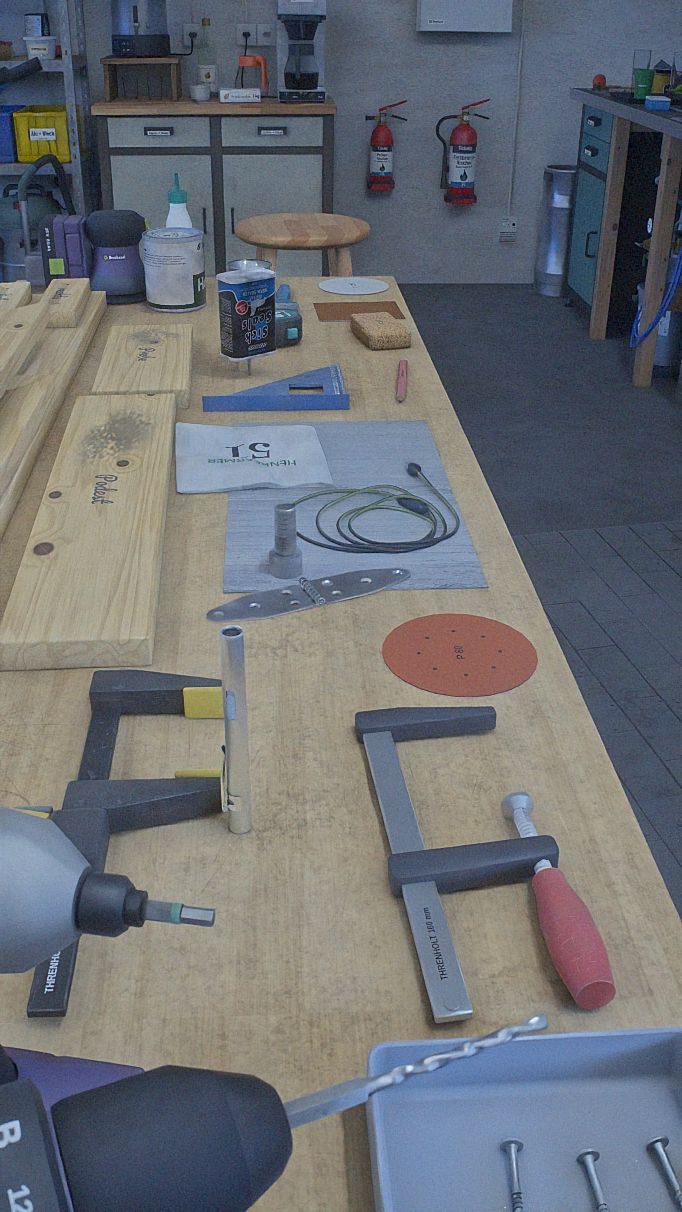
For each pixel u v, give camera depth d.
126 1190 0.241
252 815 0.711
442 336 4.506
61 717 0.803
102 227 1.780
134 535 1.006
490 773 0.751
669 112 3.678
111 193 4.588
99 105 4.400
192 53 4.743
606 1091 0.528
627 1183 0.486
